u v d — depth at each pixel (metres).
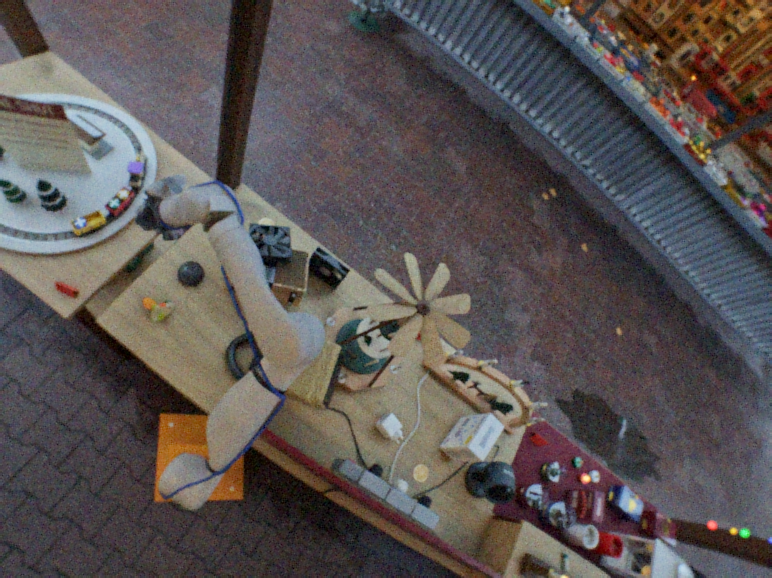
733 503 2.954
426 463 1.157
